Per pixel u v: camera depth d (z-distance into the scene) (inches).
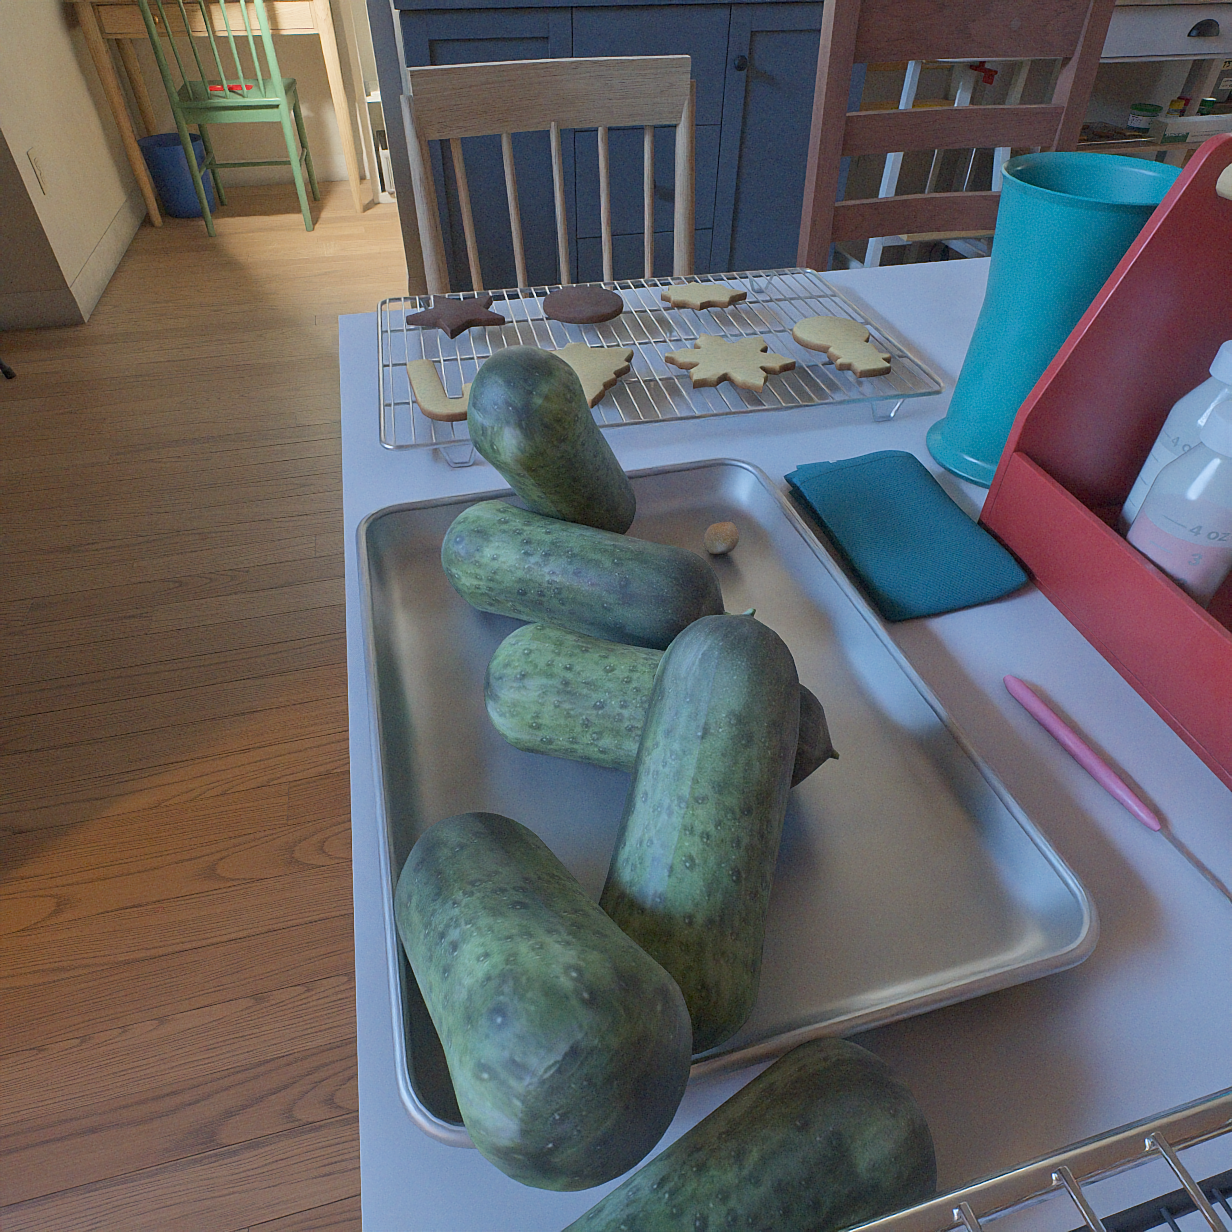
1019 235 17.62
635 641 14.99
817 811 13.34
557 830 13.04
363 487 20.51
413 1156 9.73
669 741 10.43
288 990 40.91
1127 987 11.28
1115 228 16.39
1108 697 15.33
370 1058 10.54
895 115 44.72
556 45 76.67
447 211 83.44
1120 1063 10.54
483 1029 7.04
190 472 76.82
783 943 11.67
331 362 94.68
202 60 136.90
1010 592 17.29
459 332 25.55
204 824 48.10
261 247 124.48
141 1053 38.67
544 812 13.29
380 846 11.77
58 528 70.04
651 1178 7.93
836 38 41.60
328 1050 38.82
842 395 24.39
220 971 41.61
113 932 43.12
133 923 43.50
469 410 13.98
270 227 131.73
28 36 100.43
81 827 47.89
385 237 128.36
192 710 54.72
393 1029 9.90
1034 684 15.57
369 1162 9.68
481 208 84.35
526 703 12.80
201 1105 37.04
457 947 8.24
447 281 45.02
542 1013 6.94
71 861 46.23
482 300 26.99
